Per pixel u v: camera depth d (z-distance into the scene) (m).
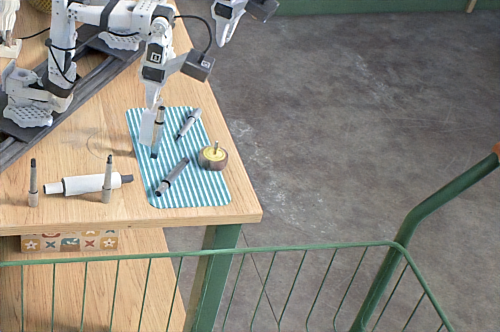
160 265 1.730
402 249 1.101
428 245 2.230
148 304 1.646
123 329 1.595
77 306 1.638
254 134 2.606
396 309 2.050
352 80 2.863
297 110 2.714
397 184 2.428
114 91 1.453
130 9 1.149
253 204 1.227
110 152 1.318
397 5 3.228
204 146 1.299
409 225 1.100
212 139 1.350
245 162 2.495
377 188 2.412
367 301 1.229
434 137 2.613
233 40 3.059
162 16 1.113
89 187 1.221
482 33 3.138
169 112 1.403
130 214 1.204
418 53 3.013
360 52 3.010
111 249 1.756
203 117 1.398
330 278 2.128
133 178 1.238
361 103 2.754
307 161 2.505
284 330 1.991
